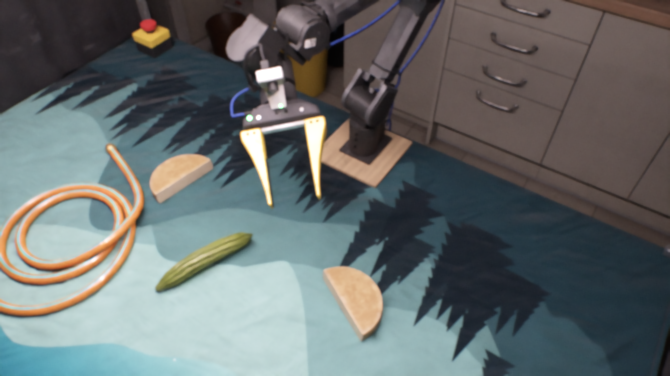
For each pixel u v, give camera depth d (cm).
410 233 100.0
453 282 92.6
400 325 87.0
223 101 127.1
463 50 203.5
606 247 97.8
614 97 181.0
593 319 87.8
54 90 130.1
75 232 100.2
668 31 158.5
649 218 211.1
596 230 100.5
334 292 89.3
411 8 96.2
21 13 118.2
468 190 107.5
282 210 103.8
